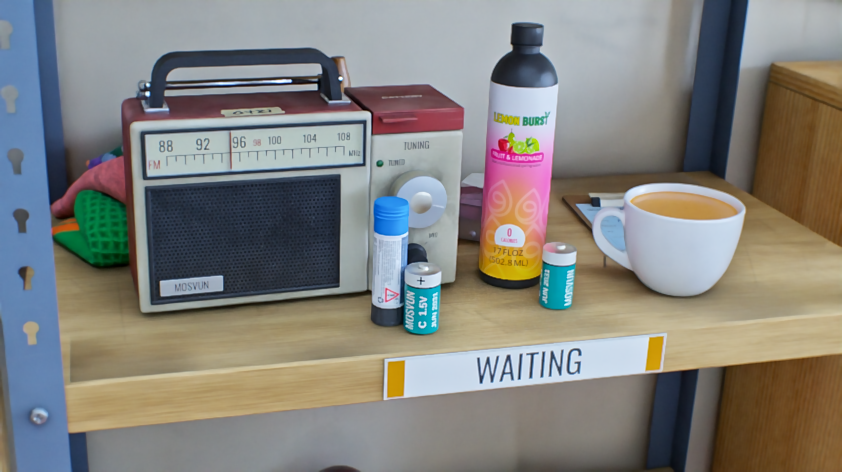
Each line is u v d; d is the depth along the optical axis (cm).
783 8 123.6
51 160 105.7
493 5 114.5
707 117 123.2
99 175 93.3
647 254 89.4
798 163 119.8
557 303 87.7
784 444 125.6
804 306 90.5
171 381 75.7
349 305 87.5
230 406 77.5
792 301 91.3
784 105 121.6
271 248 84.7
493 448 133.4
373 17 111.5
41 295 71.0
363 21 111.4
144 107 81.2
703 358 87.1
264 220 83.9
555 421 134.5
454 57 115.2
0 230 68.9
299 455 126.6
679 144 126.0
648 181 120.8
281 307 86.7
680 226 87.0
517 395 131.7
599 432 136.9
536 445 135.0
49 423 74.1
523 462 135.3
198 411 77.0
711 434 141.7
